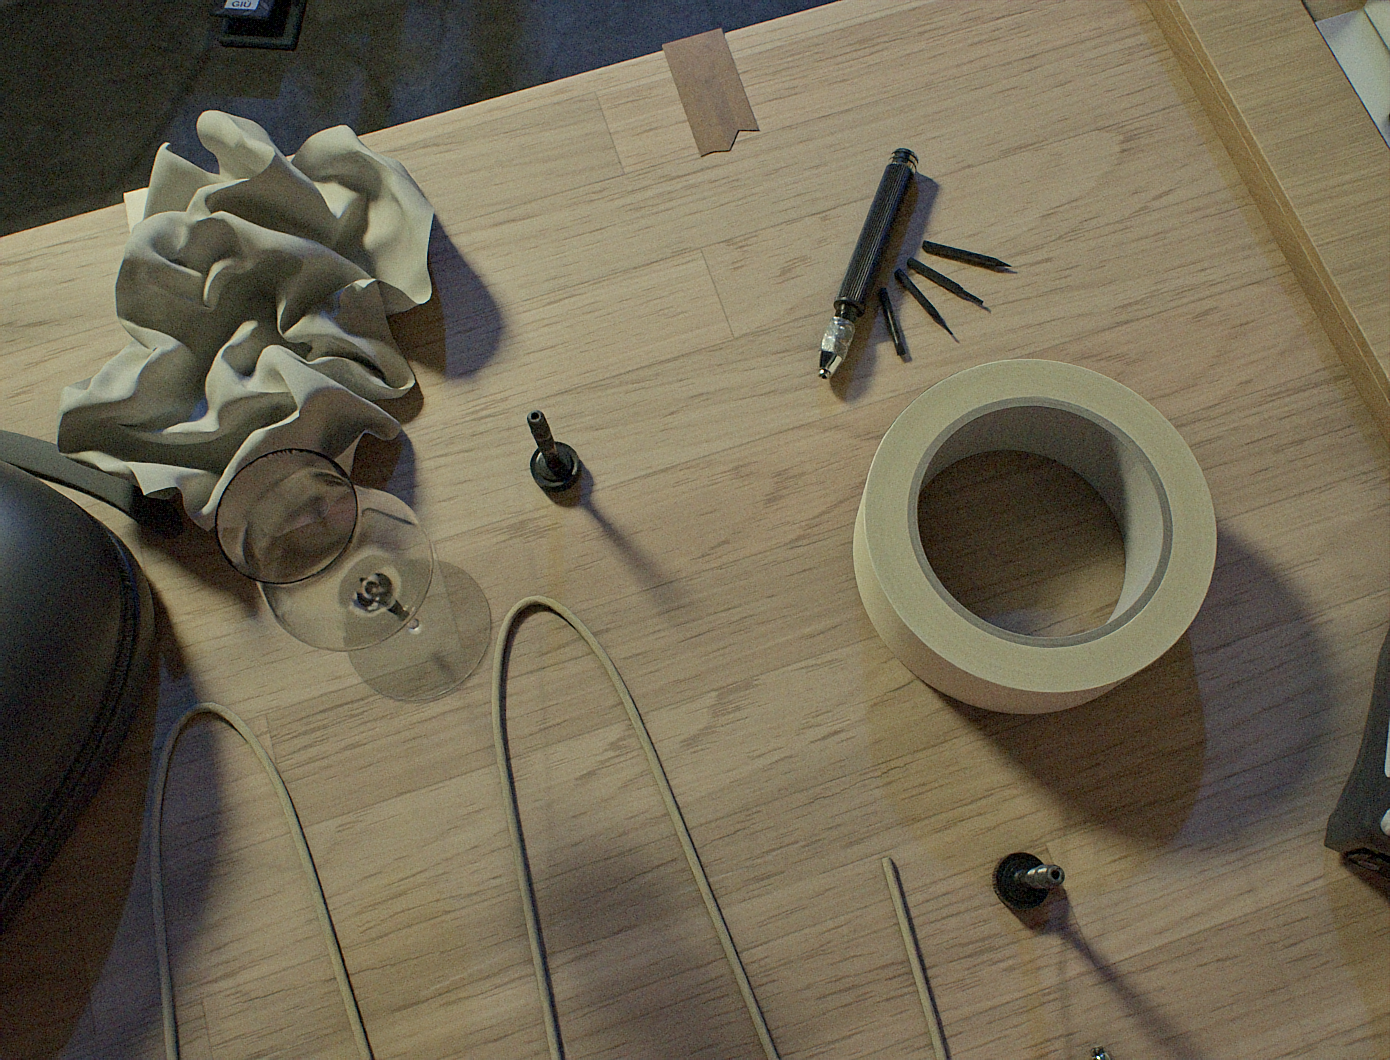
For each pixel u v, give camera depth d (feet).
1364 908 1.232
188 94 5.094
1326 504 1.368
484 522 1.369
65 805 1.210
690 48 1.568
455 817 1.267
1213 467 1.383
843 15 1.585
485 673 1.315
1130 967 1.216
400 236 1.428
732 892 1.242
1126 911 1.233
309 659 1.321
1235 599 1.334
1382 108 1.467
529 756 1.286
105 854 1.258
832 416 1.406
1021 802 1.268
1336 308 1.402
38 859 1.202
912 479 1.248
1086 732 1.290
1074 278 1.461
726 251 1.476
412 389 1.421
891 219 1.451
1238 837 1.255
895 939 1.226
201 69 5.133
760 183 1.505
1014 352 1.430
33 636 1.138
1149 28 1.574
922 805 1.267
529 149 1.524
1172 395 1.412
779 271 1.467
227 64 5.140
